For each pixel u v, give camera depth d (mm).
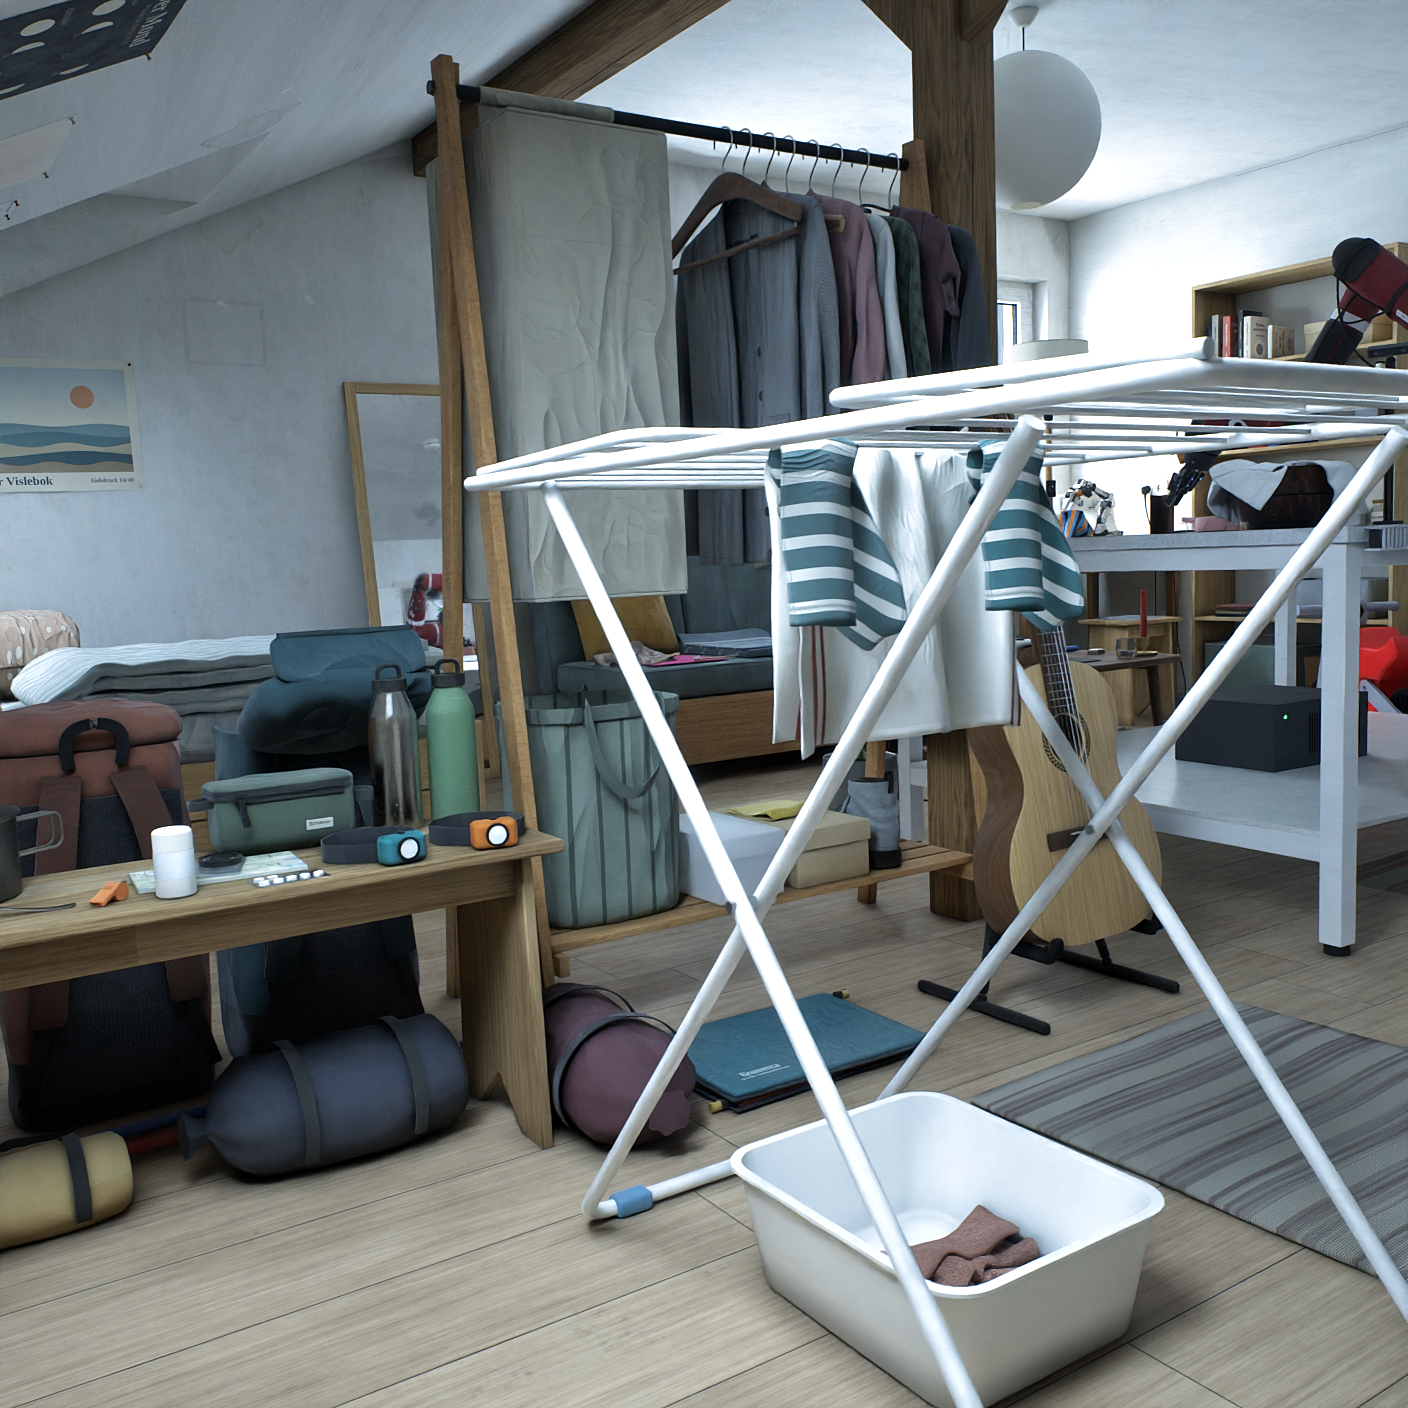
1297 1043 2106
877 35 4227
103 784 1985
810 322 2359
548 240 2133
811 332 2347
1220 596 6127
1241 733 3267
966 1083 2025
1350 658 2490
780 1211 1422
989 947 2339
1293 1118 1348
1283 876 3160
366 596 4835
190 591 4596
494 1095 2052
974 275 2504
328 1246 1616
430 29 3118
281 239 4680
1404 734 3703
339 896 1713
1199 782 3114
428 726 1963
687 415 2706
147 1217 1707
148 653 3419
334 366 4813
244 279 4622
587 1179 1763
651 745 2334
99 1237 1661
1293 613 4372
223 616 4662
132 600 4496
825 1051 2106
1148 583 6610
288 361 4723
